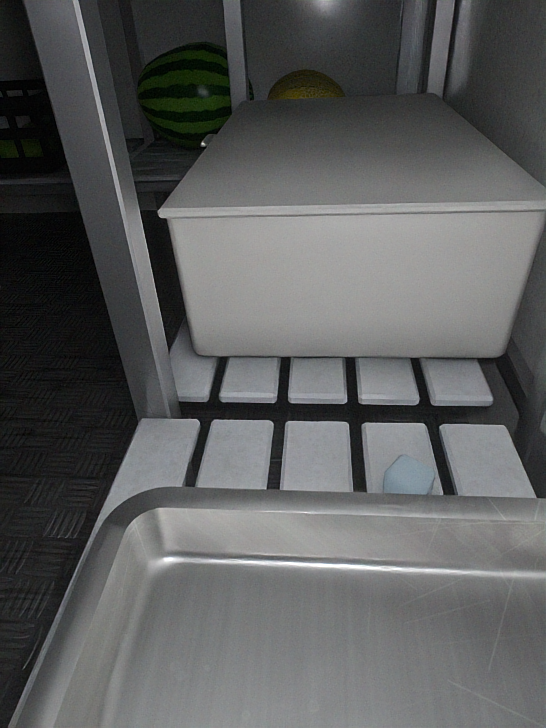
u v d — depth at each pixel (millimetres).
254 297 444
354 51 1197
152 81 1086
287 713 242
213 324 465
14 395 783
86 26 268
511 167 446
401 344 462
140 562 298
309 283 431
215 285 440
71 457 668
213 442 396
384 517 286
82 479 635
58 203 1479
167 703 248
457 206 379
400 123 618
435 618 276
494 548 290
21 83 1253
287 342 471
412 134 567
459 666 255
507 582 290
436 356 468
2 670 455
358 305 441
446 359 470
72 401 764
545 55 460
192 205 404
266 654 265
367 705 243
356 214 391
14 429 718
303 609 283
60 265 1177
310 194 412
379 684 251
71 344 895
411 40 1145
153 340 381
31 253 1245
